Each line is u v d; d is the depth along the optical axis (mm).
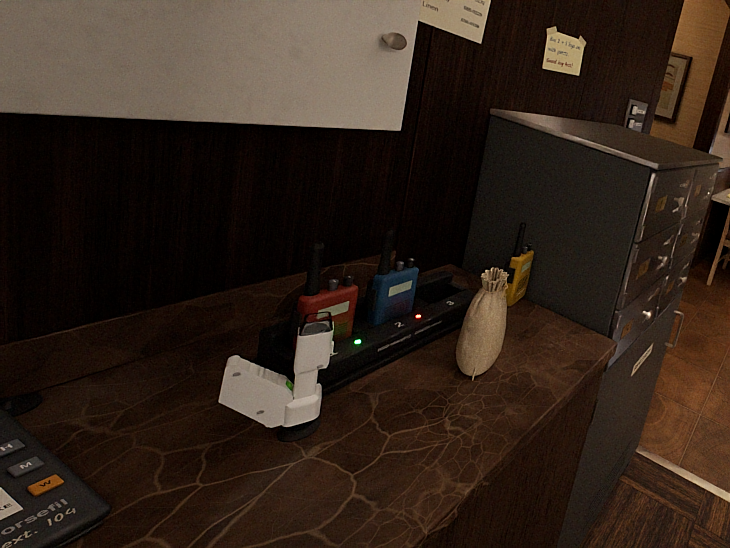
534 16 872
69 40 318
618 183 765
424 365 576
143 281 449
